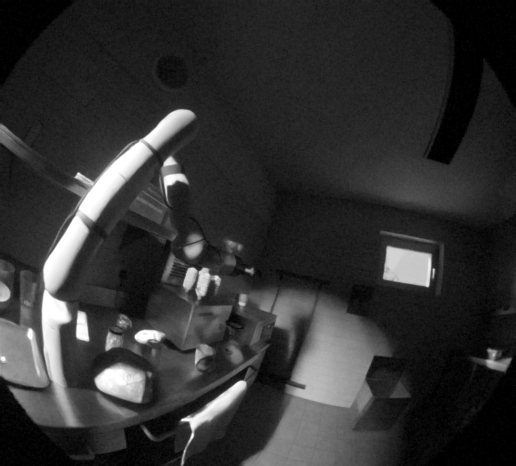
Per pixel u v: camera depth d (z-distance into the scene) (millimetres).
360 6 228
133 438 307
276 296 2079
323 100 989
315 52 654
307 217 2265
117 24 257
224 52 789
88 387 178
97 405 146
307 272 2035
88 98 399
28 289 224
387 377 1167
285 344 1825
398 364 1174
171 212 413
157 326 697
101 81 411
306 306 1901
